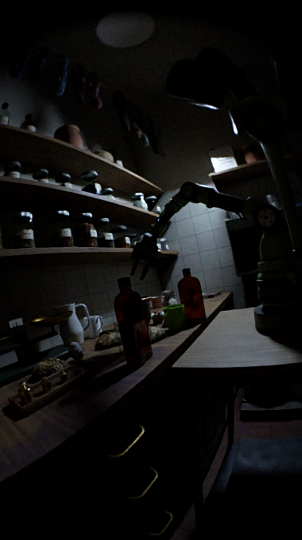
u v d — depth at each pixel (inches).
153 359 19.75
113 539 9.35
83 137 44.79
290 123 33.08
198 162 55.48
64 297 37.77
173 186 61.90
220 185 52.72
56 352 25.64
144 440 16.15
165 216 26.03
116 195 55.47
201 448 28.37
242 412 45.01
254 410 43.09
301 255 10.61
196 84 6.11
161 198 65.08
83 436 10.18
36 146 26.18
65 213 31.69
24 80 24.44
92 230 35.84
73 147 30.68
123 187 54.16
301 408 35.85
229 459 28.59
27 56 11.63
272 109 4.17
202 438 28.94
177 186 61.17
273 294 16.73
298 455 19.50
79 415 11.62
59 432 9.77
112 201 39.48
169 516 17.38
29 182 23.31
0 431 9.34
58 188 27.93
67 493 8.47
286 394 43.66
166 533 15.98
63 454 8.69
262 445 25.60
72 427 10.28
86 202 36.12
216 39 22.33
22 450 7.81
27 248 23.31
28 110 28.46
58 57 17.78
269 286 16.82
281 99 3.47
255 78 33.82
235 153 48.49
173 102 53.04
